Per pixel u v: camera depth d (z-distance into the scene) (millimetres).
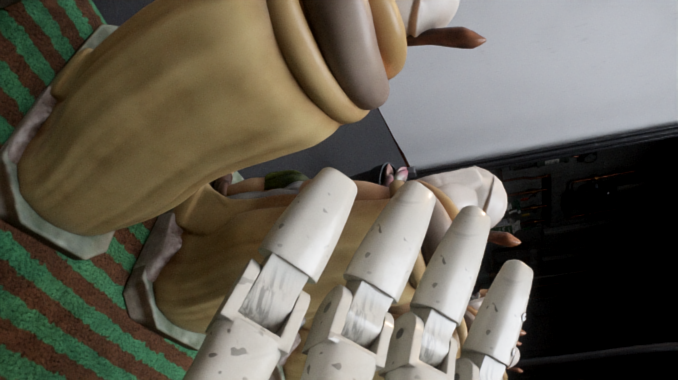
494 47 573
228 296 65
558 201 2054
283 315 66
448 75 633
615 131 663
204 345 57
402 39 95
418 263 152
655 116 605
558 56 555
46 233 146
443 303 84
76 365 156
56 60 171
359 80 98
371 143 645
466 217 97
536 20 517
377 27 91
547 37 535
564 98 620
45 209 138
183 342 211
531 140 735
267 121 105
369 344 74
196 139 110
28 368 134
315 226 73
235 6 83
